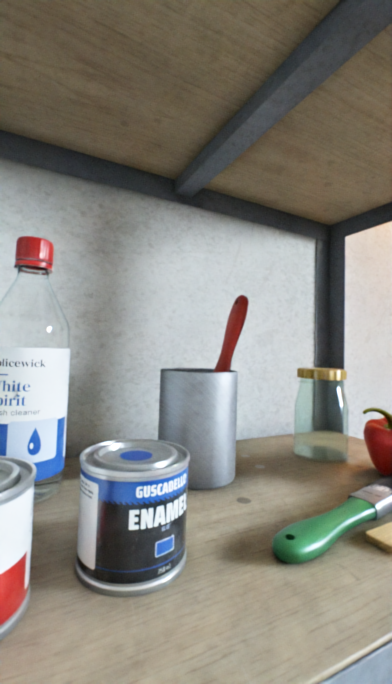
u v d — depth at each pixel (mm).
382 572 219
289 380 610
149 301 490
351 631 170
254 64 298
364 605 189
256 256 585
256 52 286
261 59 293
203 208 531
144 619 173
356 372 697
